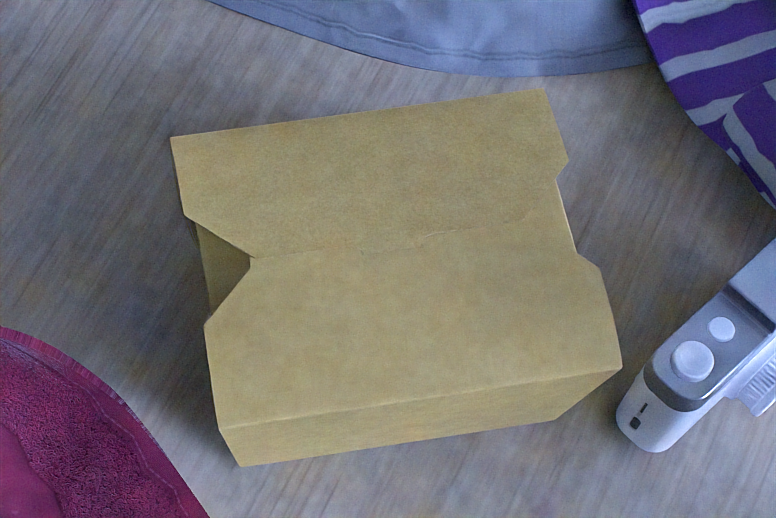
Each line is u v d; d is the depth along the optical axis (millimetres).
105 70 580
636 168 567
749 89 578
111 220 554
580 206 561
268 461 513
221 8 593
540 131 495
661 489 517
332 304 468
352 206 481
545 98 503
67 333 536
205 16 591
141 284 544
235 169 487
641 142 572
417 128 495
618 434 525
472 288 471
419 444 522
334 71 582
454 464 519
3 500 500
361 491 515
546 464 520
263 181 485
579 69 583
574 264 474
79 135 568
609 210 560
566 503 515
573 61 584
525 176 486
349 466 518
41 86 577
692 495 517
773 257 488
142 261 548
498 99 503
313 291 469
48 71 580
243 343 462
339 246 475
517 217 479
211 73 581
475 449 522
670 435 504
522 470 519
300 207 481
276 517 511
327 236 476
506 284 471
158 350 534
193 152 490
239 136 495
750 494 517
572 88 581
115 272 546
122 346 535
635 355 537
